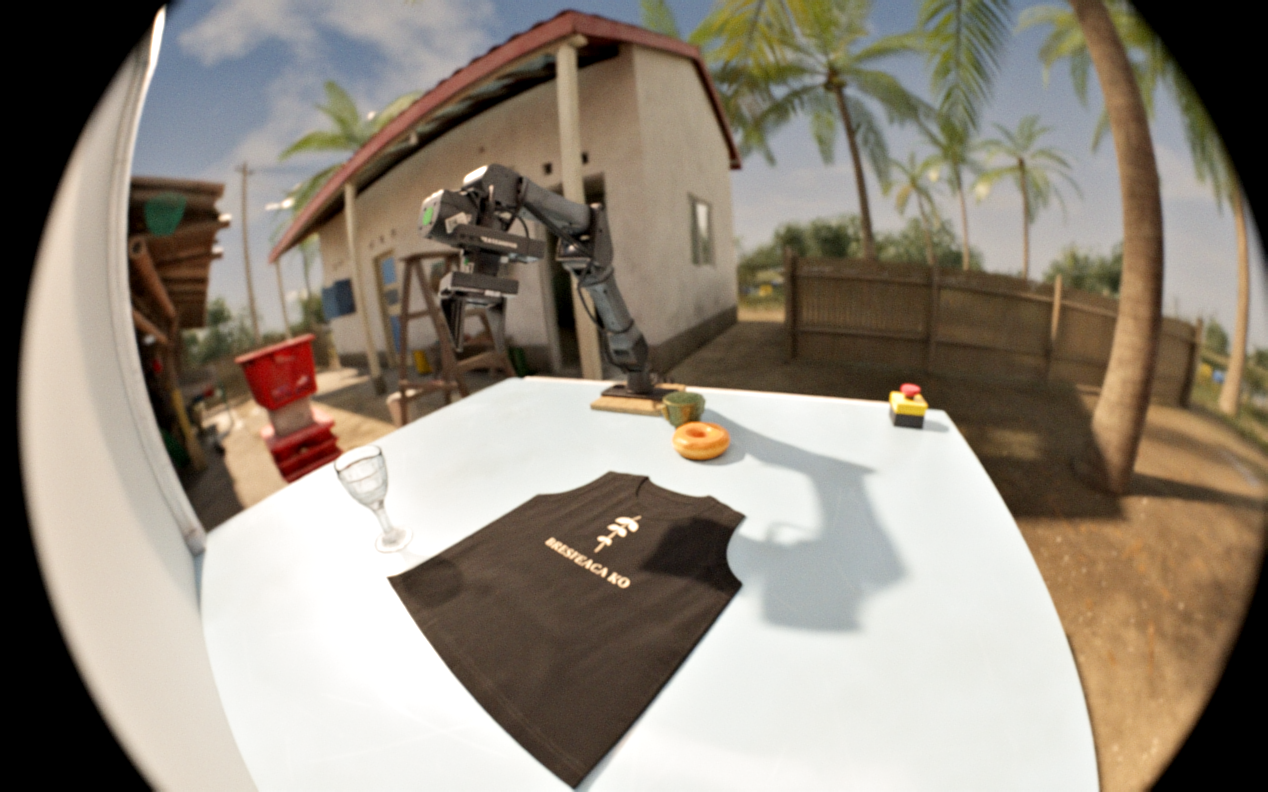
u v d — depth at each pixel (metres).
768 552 0.403
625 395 0.896
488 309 0.519
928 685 0.201
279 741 0.126
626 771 0.183
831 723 0.198
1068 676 0.132
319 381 5.519
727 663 0.272
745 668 0.265
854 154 7.121
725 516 0.469
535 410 0.917
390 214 4.427
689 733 0.212
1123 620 0.434
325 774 0.120
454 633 0.299
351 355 6.329
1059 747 0.081
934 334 3.033
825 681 0.236
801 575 0.360
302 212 3.617
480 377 4.227
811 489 0.511
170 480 0.288
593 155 3.015
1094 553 0.762
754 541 0.424
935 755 0.140
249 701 0.145
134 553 0.108
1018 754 0.101
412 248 4.440
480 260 0.448
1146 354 0.752
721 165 5.323
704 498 0.512
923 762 0.139
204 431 3.158
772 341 4.914
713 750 0.195
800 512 0.465
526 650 0.288
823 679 0.239
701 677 0.261
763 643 0.287
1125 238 0.731
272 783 0.082
